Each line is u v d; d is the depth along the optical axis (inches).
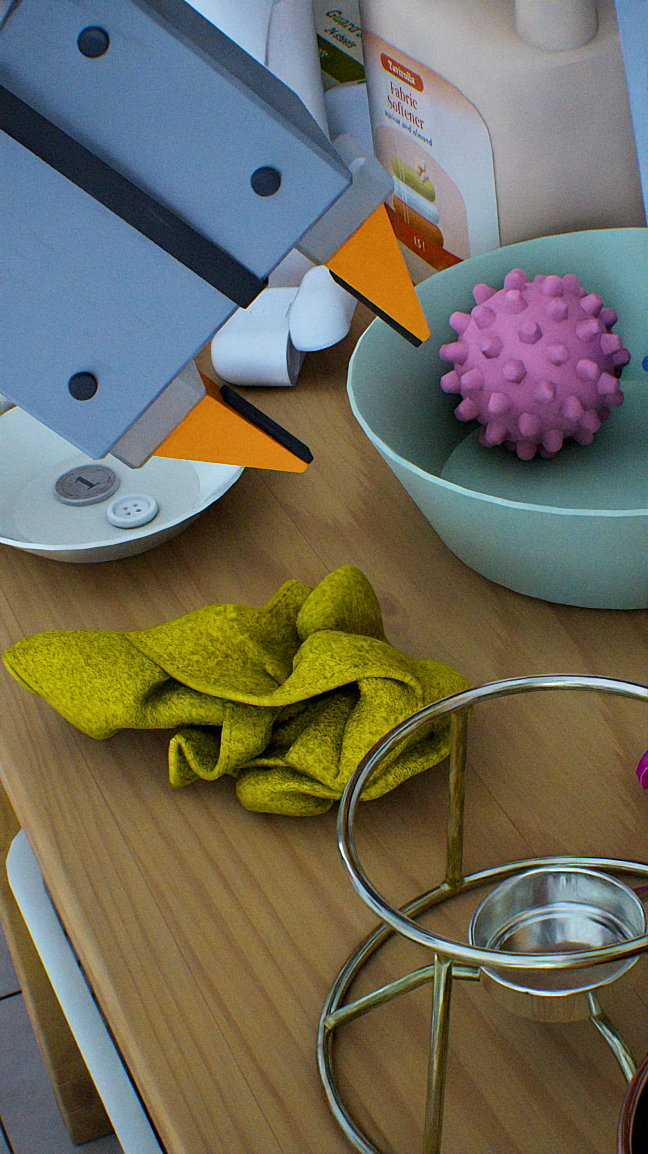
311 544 27.73
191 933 22.30
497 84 28.77
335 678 22.54
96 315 17.59
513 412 27.32
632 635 25.47
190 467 29.21
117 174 16.83
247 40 30.40
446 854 22.83
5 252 17.12
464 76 28.99
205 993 21.58
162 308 17.70
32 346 17.60
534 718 24.46
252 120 17.04
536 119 29.02
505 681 20.32
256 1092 20.44
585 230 30.23
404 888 22.49
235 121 17.01
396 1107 20.09
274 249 17.66
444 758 24.08
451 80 29.24
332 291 30.37
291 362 31.20
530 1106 19.91
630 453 28.24
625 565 24.78
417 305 19.29
